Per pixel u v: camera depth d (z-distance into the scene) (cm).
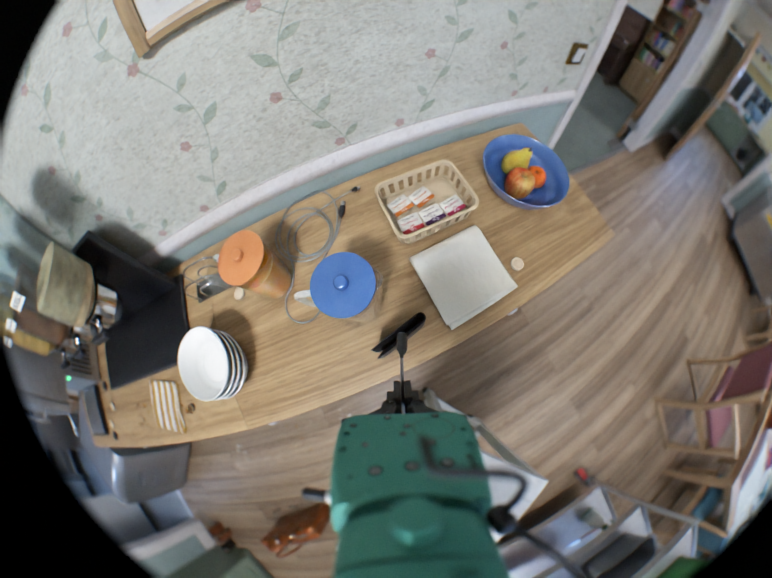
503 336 130.2
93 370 27.7
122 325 40.1
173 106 26.4
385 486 9.1
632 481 80.1
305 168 55.7
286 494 81.9
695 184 199.6
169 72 21.6
